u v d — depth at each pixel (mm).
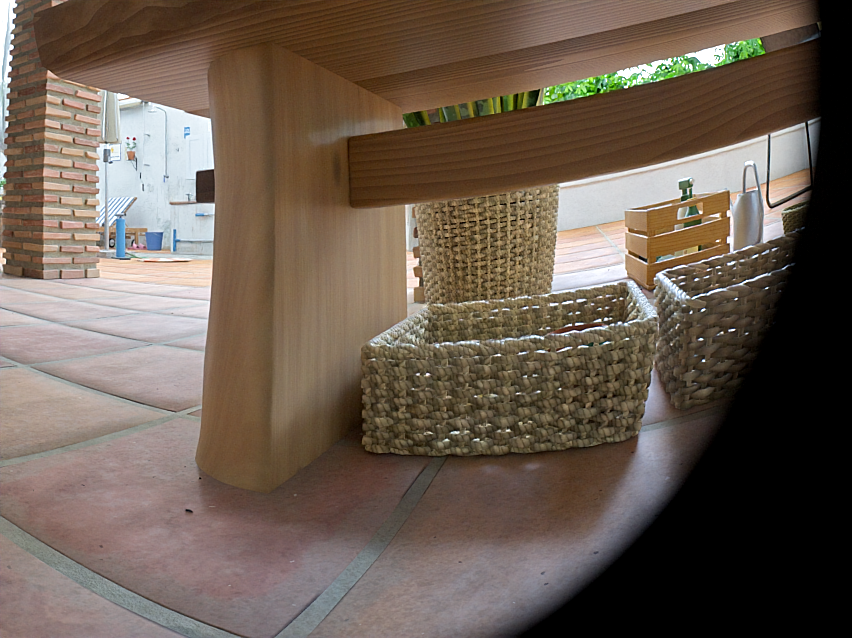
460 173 637
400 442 536
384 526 376
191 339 1403
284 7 541
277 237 564
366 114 819
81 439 636
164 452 608
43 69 3276
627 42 618
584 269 1742
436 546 317
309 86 674
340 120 735
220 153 650
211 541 379
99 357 1152
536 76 783
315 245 629
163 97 857
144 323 1653
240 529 401
